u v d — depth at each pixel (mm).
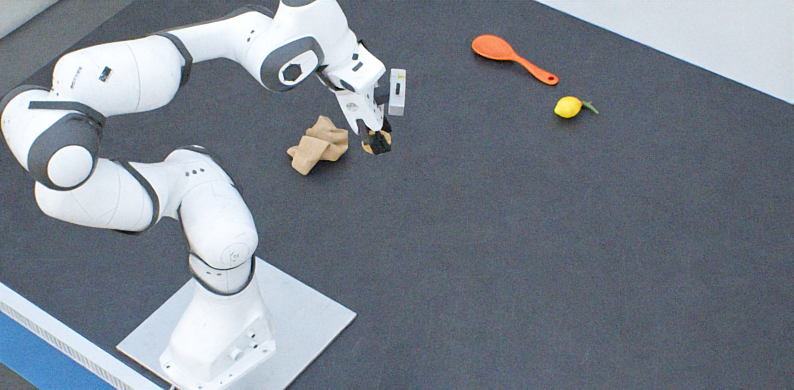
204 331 2437
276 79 2206
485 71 3031
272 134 2935
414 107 2965
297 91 3026
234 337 2444
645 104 2923
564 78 2998
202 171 2291
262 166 2868
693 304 2539
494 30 3128
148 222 2203
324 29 2212
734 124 2863
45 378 3120
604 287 2581
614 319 2526
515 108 2941
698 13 2905
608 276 2599
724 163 2786
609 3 3050
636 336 2496
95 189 2129
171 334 2557
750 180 2748
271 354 2504
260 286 2625
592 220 2701
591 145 2848
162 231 2757
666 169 2785
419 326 2545
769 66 2871
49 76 3118
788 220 2667
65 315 2620
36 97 2087
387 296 2600
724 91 2935
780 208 2691
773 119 2866
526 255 2649
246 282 2406
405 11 3197
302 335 2535
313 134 2847
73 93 2039
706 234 2656
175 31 2207
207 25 2247
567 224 2698
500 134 2888
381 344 2522
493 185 2786
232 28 2264
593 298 2564
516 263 2637
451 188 2788
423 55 3083
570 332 2512
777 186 2732
